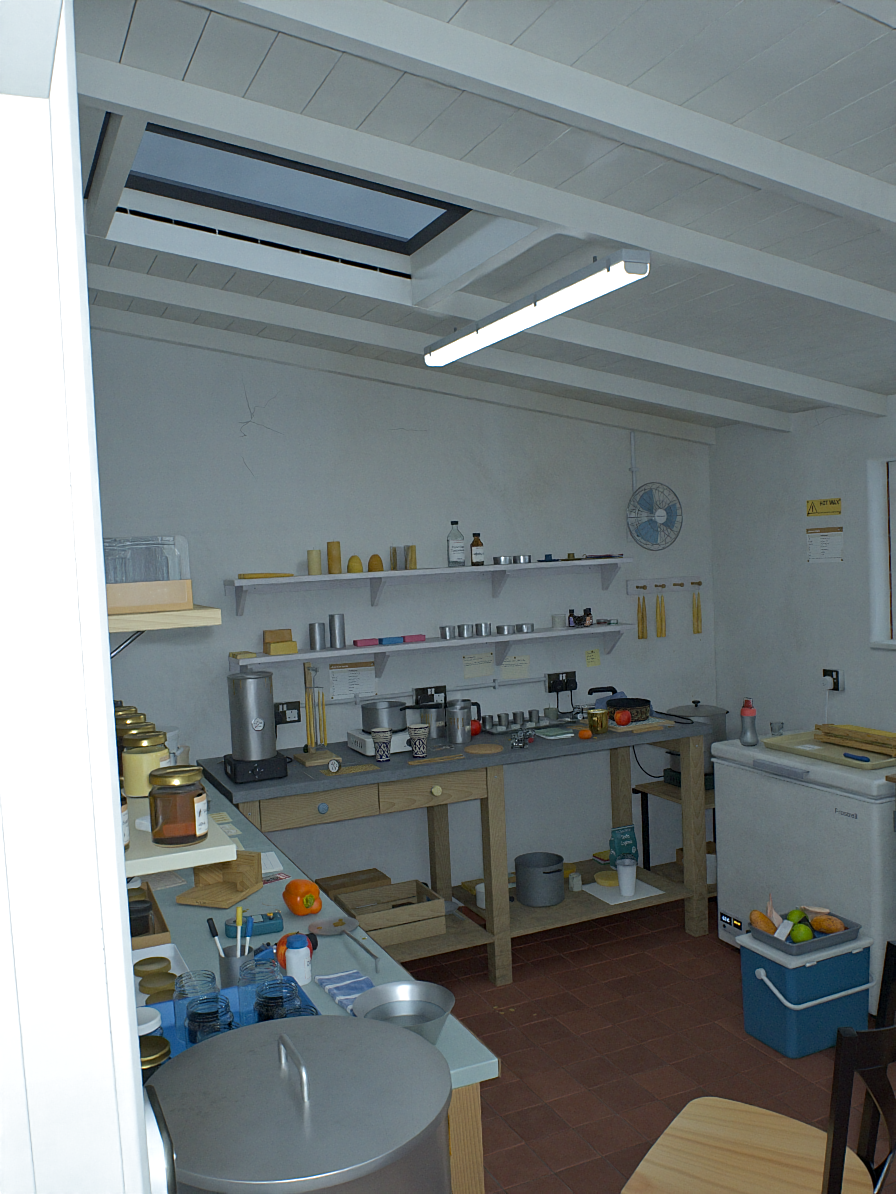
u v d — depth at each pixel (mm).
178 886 2452
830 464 4259
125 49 1905
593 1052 3340
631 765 4850
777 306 3045
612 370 4009
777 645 4625
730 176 2035
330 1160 954
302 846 4194
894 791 3373
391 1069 1115
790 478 4478
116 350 3827
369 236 3048
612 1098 3053
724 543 4913
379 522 4286
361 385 4233
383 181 2224
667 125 1919
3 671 571
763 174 2017
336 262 3030
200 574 3986
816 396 3816
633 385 4101
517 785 4599
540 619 4620
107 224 2652
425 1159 1016
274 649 3961
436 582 4377
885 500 4116
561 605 4663
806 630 4452
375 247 3075
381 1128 1002
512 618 4561
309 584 4146
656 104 1907
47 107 570
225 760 3648
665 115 1916
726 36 1686
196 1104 1058
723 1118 2135
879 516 4105
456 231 2819
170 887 2447
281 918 2133
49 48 511
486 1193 2625
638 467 4811
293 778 3586
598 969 3996
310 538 4165
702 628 4998
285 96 2040
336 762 3634
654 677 4889
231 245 2900
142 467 3882
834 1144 1659
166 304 3362
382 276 3091
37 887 582
